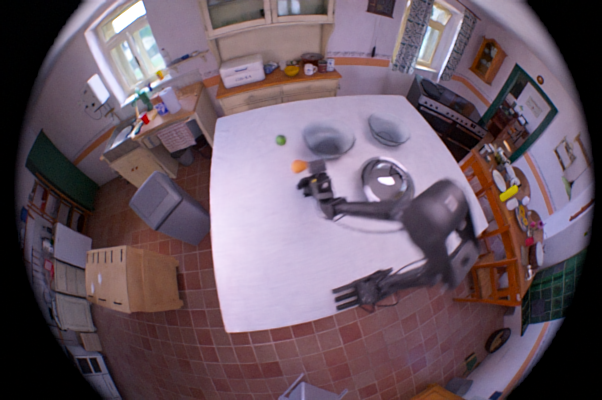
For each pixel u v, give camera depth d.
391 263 0.648
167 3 0.559
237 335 1.115
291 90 1.485
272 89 1.422
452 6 0.797
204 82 1.485
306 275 0.637
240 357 1.002
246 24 0.944
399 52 1.552
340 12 1.142
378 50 1.604
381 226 0.730
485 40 0.973
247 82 1.349
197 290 1.289
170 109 1.168
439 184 0.183
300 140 0.970
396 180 0.813
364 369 0.938
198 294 1.270
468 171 1.964
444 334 0.987
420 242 0.182
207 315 1.180
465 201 0.158
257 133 1.002
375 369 0.924
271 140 0.972
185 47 1.054
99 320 0.732
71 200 1.058
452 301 1.159
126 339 0.780
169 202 0.999
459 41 1.224
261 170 0.872
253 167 0.881
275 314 0.559
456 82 2.121
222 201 0.788
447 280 0.146
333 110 1.111
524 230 0.682
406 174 0.767
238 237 0.707
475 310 1.030
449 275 0.142
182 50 1.066
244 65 1.191
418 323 1.113
